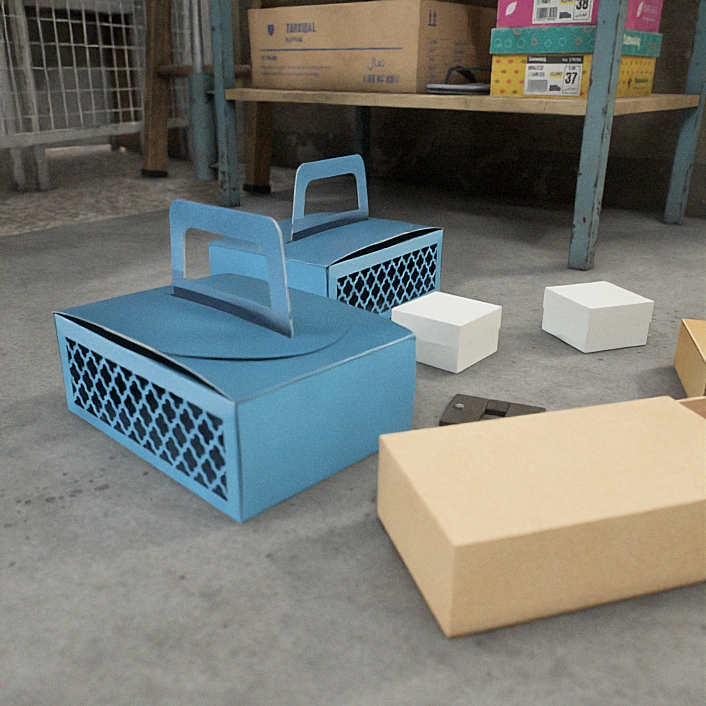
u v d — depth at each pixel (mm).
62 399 643
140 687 345
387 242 981
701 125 1418
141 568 427
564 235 1304
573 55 1052
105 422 600
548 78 1084
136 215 1450
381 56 1263
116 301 608
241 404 439
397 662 361
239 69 1664
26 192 1707
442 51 1269
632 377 700
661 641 375
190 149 2307
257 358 486
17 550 442
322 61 1348
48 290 958
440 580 375
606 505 385
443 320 699
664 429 466
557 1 1045
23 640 372
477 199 1663
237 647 369
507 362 733
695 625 386
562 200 1642
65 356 598
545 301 812
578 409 492
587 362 735
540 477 410
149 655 364
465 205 1588
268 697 340
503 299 936
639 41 1151
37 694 340
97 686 345
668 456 434
